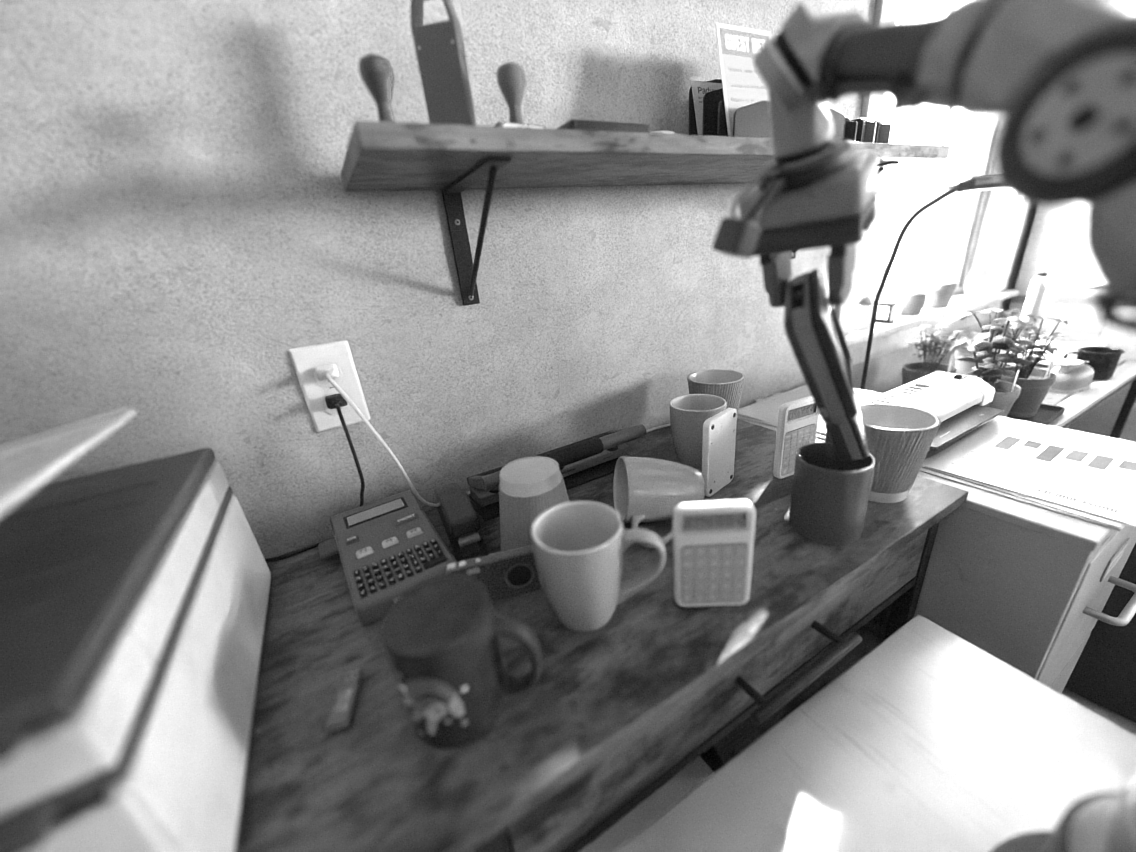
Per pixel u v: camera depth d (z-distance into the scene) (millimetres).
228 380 533
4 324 431
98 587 253
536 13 583
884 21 883
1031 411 1028
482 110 585
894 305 1210
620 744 341
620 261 758
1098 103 174
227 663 348
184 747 259
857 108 940
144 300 476
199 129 459
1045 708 432
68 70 405
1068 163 185
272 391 559
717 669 383
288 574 560
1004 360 928
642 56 672
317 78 493
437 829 289
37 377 453
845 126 744
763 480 663
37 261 430
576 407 801
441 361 654
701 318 891
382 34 510
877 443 545
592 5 615
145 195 453
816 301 376
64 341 455
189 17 433
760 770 406
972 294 1496
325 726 363
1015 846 306
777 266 405
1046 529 537
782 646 486
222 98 460
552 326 729
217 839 263
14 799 188
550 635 429
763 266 410
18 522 343
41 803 194
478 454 730
